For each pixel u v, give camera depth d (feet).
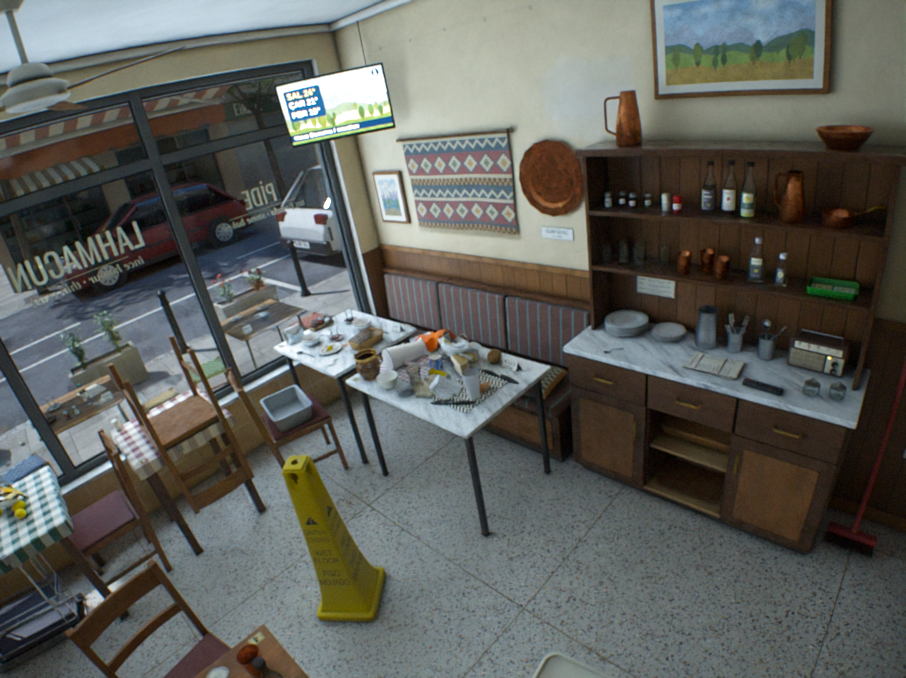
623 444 8.808
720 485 8.623
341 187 12.751
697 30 6.372
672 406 7.757
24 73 4.176
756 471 7.159
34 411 8.791
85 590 8.977
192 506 8.848
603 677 4.186
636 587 7.574
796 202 6.119
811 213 6.445
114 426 9.349
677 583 7.487
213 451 11.036
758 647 6.301
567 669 4.324
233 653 4.948
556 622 7.302
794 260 6.879
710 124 6.932
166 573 9.210
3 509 7.641
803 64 5.692
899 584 6.502
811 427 6.297
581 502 9.362
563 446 10.130
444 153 10.676
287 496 10.795
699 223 7.645
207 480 11.687
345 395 10.592
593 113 8.099
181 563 9.408
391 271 13.653
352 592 7.713
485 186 10.309
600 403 8.777
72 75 7.869
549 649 6.937
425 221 12.027
